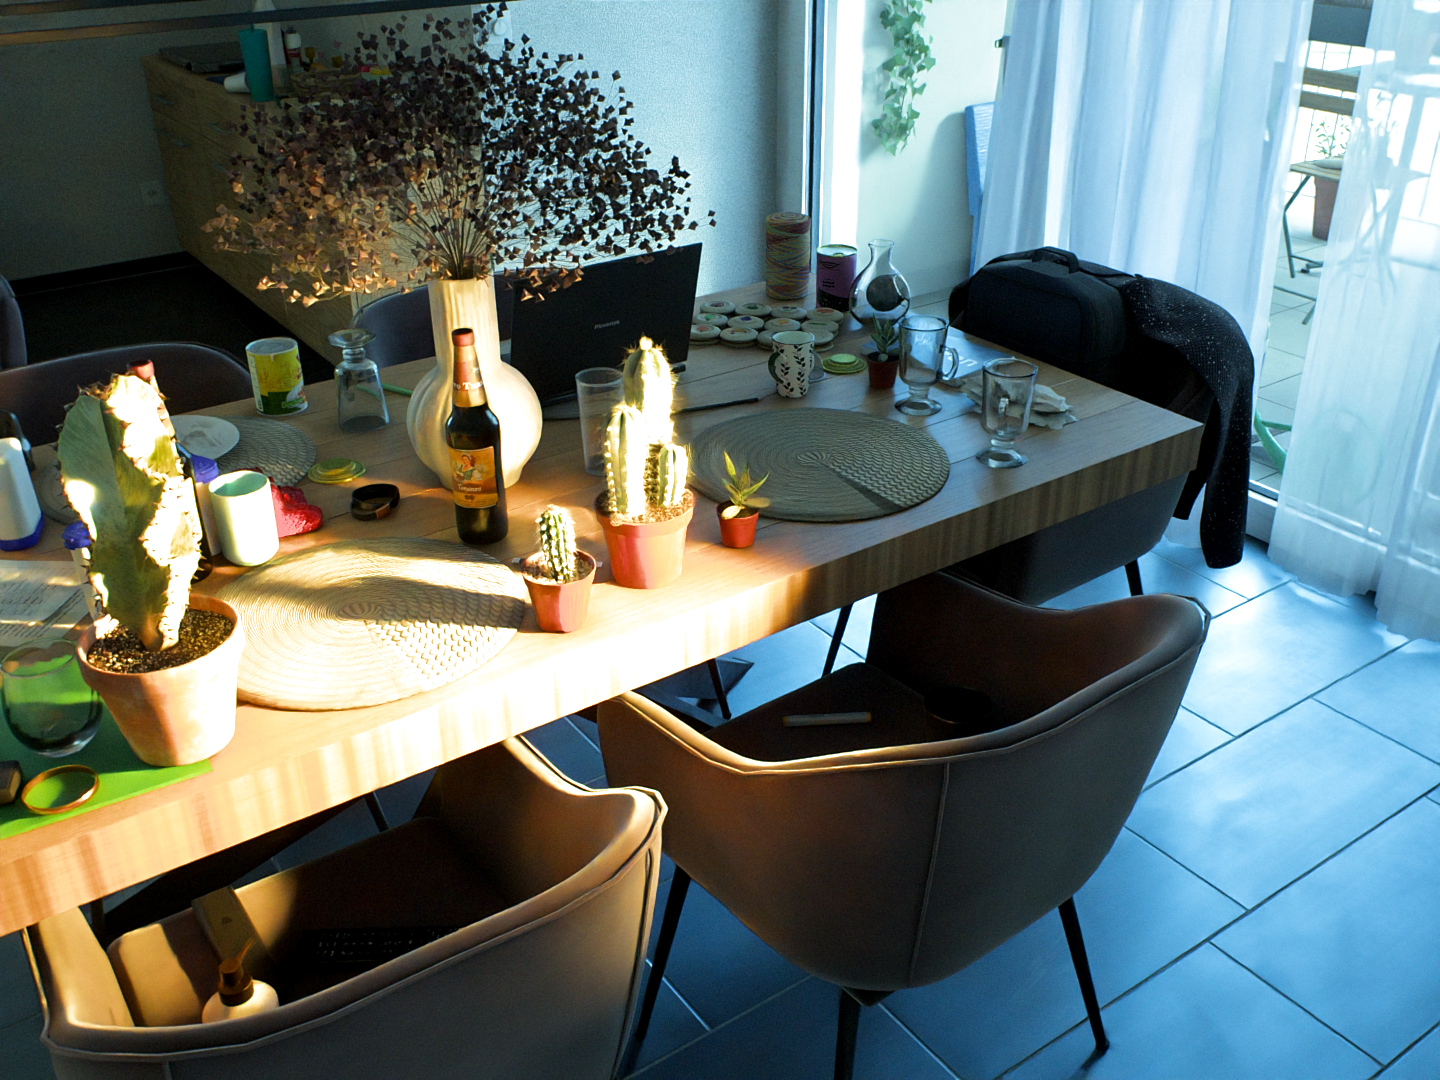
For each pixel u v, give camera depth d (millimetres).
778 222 2523
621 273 2040
